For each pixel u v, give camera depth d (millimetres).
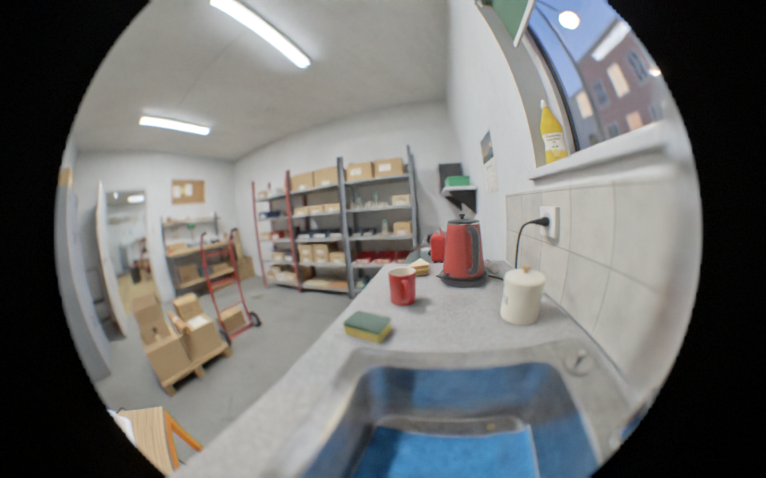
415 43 1178
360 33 1039
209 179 2936
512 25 296
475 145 1190
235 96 1479
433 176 2421
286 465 85
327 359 306
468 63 826
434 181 2427
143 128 953
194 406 497
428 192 2469
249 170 3394
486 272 622
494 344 289
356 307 523
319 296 2623
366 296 594
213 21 408
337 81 1735
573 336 214
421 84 1881
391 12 809
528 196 528
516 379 220
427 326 398
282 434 133
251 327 1703
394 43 1187
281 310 2167
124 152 949
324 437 141
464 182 1374
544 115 363
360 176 2288
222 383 829
